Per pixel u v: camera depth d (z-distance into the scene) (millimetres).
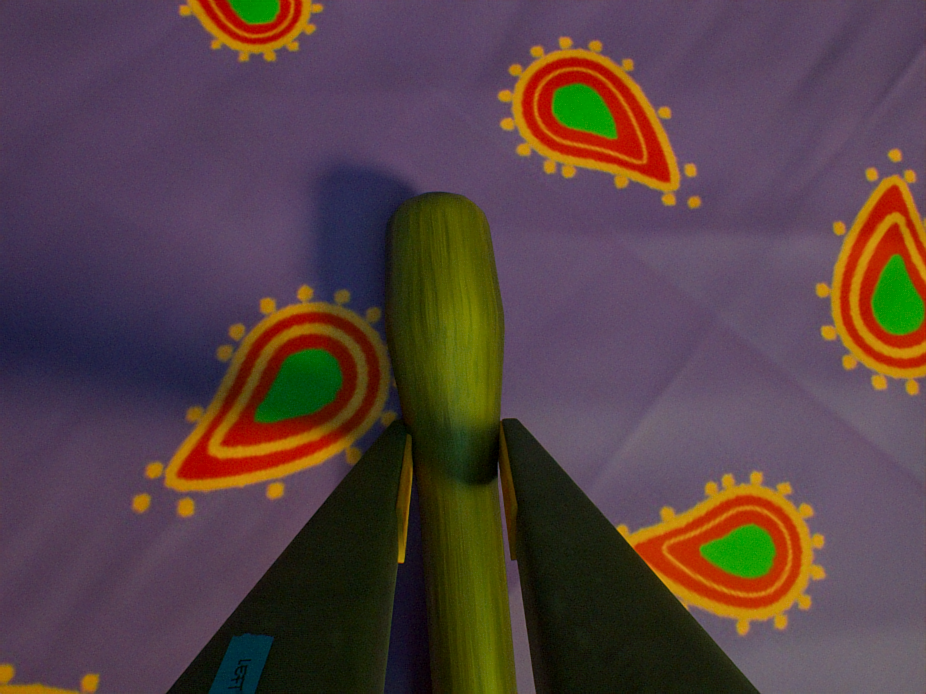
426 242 173
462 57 219
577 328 201
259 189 203
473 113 215
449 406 166
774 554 191
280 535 182
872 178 221
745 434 198
